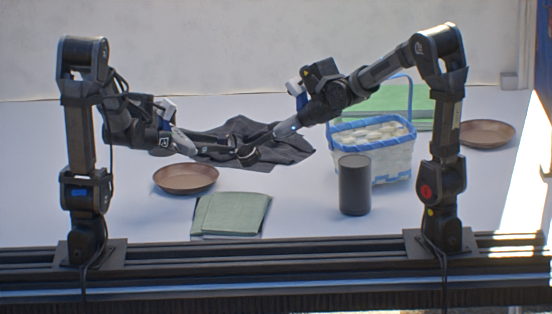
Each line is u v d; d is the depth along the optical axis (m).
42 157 3.725
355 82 3.158
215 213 3.363
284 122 3.298
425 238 3.120
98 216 3.102
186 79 4.056
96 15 3.982
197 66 4.040
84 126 3.018
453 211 3.096
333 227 3.333
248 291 3.090
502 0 3.986
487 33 4.022
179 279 3.107
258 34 4.014
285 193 3.497
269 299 3.083
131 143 3.233
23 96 4.066
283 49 4.027
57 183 3.585
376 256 3.120
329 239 3.190
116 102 3.147
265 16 3.995
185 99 4.043
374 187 3.512
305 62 4.036
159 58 4.036
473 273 3.111
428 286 3.086
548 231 3.284
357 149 3.428
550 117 6.085
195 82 4.057
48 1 3.975
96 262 3.103
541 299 3.088
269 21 3.999
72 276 3.101
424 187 3.074
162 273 3.101
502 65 4.052
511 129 3.745
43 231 3.358
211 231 3.297
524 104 3.940
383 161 3.463
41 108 4.016
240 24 4.000
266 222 3.365
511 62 4.050
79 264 3.096
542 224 3.315
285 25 4.003
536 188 3.481
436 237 3.102
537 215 3.356
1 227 3.382
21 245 3.299
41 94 4.070
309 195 3.484
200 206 3.414
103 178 3.058
